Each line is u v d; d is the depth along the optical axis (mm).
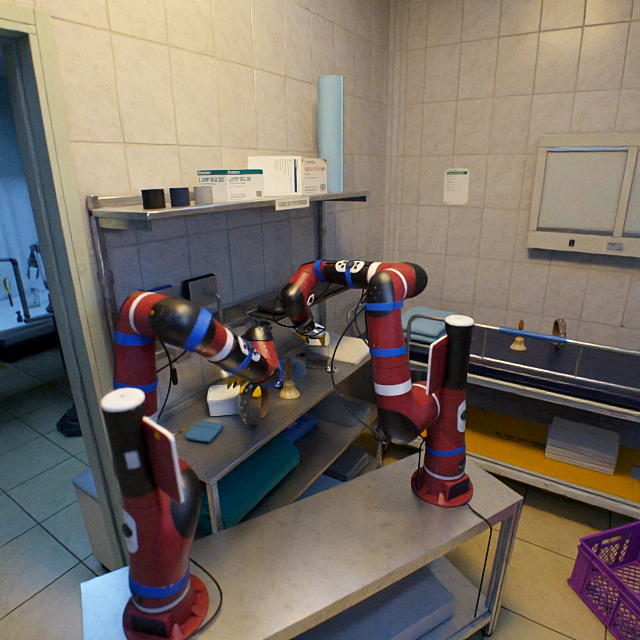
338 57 2090
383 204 2781
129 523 896
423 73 2480
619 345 2323
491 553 1990
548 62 2131
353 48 2187
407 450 2765
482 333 2499
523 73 2207
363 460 2351
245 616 1028
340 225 2385
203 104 1471
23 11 965
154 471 874
